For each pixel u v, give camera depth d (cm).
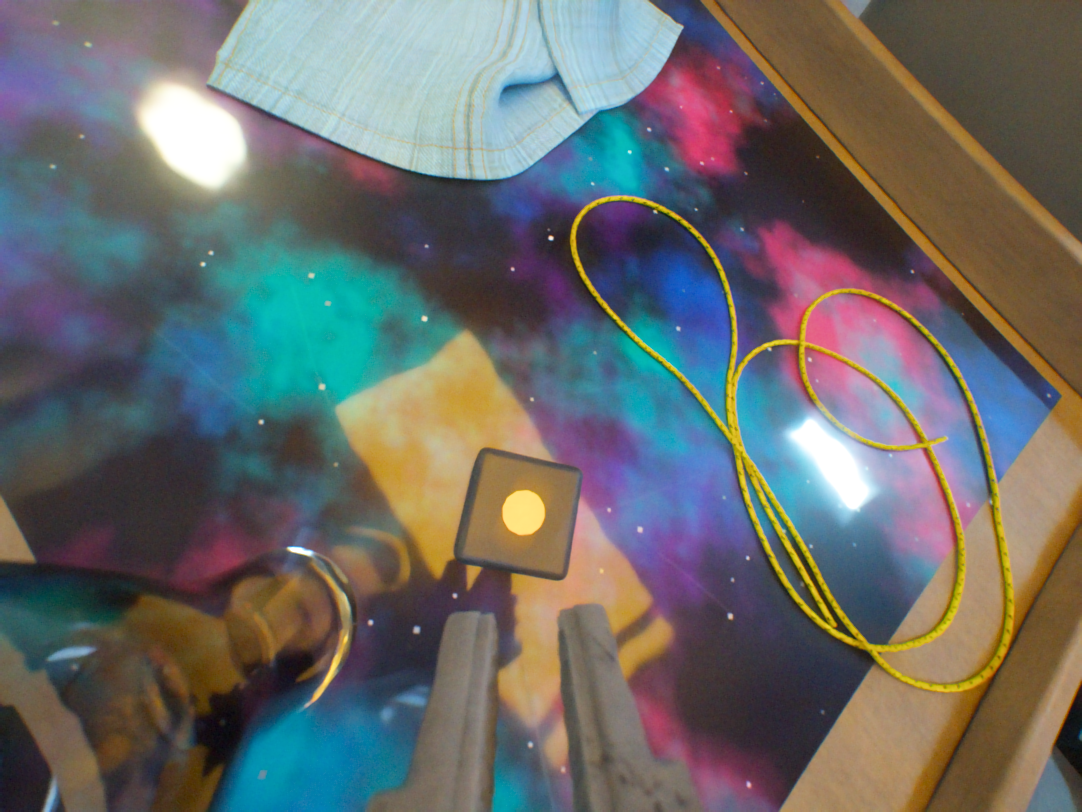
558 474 18.2
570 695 7.9
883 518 24.0
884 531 23.7
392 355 20.4
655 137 29.3
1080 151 31.7
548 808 16.4
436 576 17.9
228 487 17.1
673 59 32.5
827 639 21.0
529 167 25.9
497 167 24.8
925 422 27.0
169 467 16.9
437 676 8.4
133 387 17.5
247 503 17.1
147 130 21.0
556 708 17.4
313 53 24.4
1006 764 19.4
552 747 17.0
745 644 20.0
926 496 25.2
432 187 23.8
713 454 22.7
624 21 31.6
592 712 7.4
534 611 18.4
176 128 21.4
